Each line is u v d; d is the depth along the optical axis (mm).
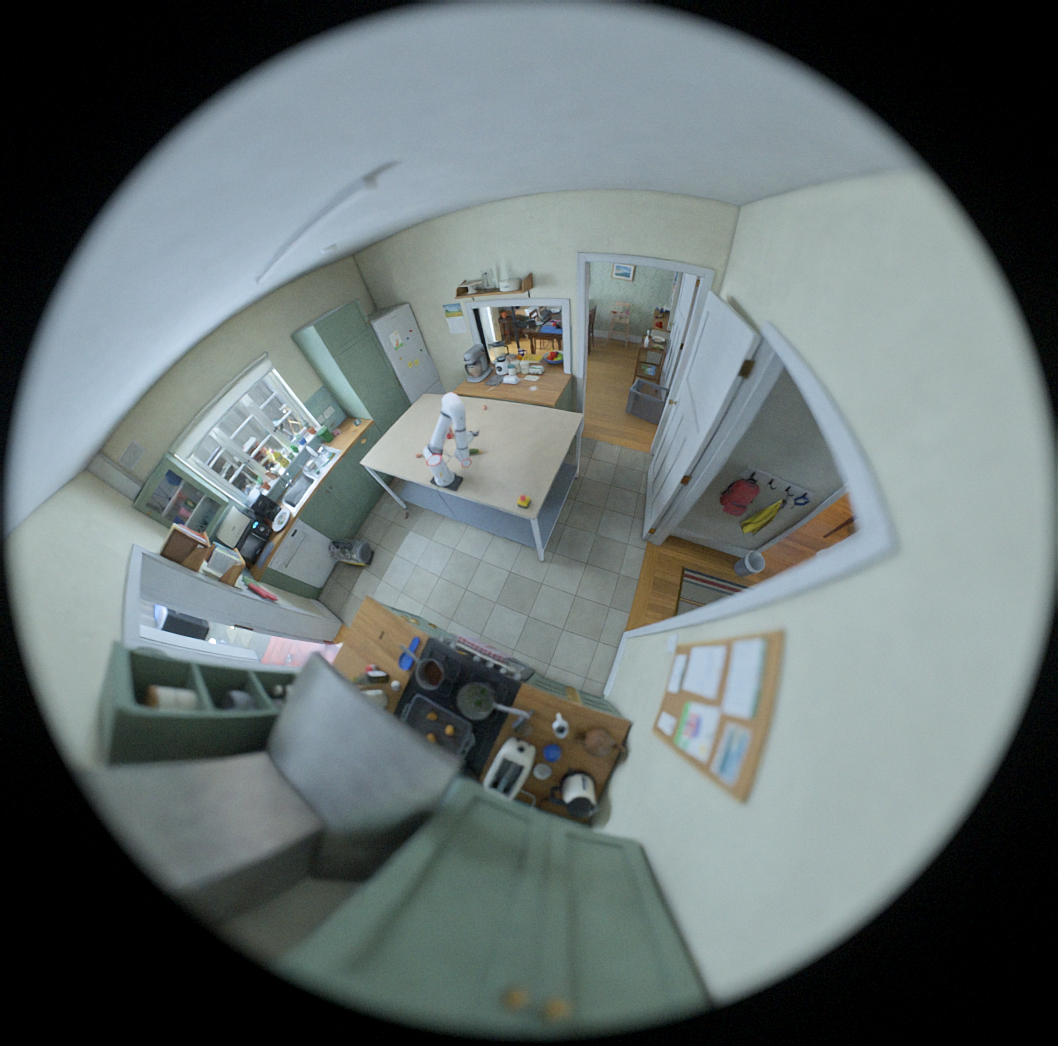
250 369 1377
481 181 634
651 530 2211
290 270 917
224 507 1371
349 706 484
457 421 1475
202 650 1281
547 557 2440
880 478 215
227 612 1065
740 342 781
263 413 1760
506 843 326
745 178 296
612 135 248
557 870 257
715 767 358
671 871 219
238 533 1513
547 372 2541
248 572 1599
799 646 327
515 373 2536
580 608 2160
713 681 564
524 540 2306
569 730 997
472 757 957
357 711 480
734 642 549
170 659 256
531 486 1759
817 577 329
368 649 1274
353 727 439
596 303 4268
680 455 1664
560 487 2563
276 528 1834
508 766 812
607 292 3972
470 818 384
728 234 844
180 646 1039
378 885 119
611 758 895
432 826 308
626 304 3969
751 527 1630
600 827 616
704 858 191
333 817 234
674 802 401
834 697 196
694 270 1173
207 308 469
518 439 2016
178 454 1020
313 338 1584
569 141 302
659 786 508
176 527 749
